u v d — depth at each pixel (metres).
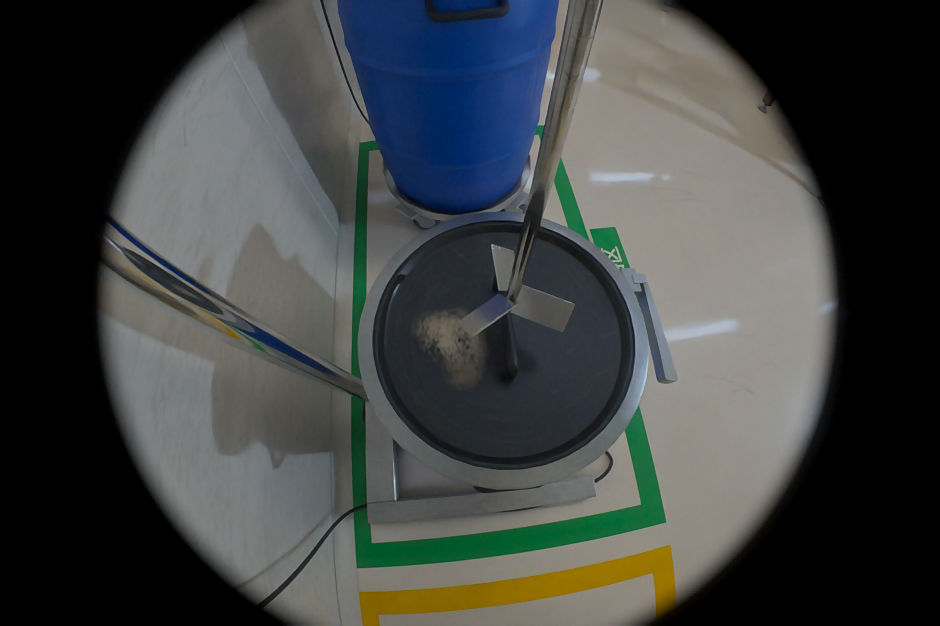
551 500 0.605
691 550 0.592
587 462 0.281
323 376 0.409
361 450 0.693
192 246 0.346
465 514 0.598
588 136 1.070
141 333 0.263
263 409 0.453
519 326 0.341
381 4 0.388
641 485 0.654
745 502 0.622
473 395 0.314
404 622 0.556
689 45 1.380
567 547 0.611
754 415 0.701
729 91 1.221
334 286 0.812
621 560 0.595
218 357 0.374
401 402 0.310
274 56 0.555
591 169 1.008
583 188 0.976
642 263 0.869
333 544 0.589
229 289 0.410
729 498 0.630
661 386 0.738
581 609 0.559
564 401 0.311
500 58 0.458
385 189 0.984
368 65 0.486
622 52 1.307
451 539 0.622
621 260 0.873
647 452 0.680
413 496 0.656
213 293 0.221
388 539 0.622
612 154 1.035
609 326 0.340
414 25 0.402
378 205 0.959
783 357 0.754
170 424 0.282
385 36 0.424
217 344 0.375
